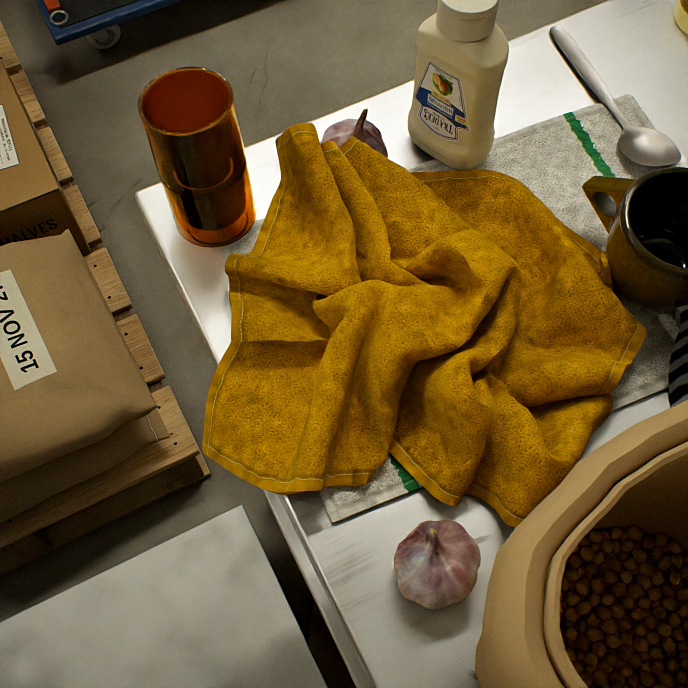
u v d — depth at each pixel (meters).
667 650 0.540
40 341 1.252
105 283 1.547
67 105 1.887
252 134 1.857
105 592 1.331
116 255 1.736
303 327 0.656
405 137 0.746
